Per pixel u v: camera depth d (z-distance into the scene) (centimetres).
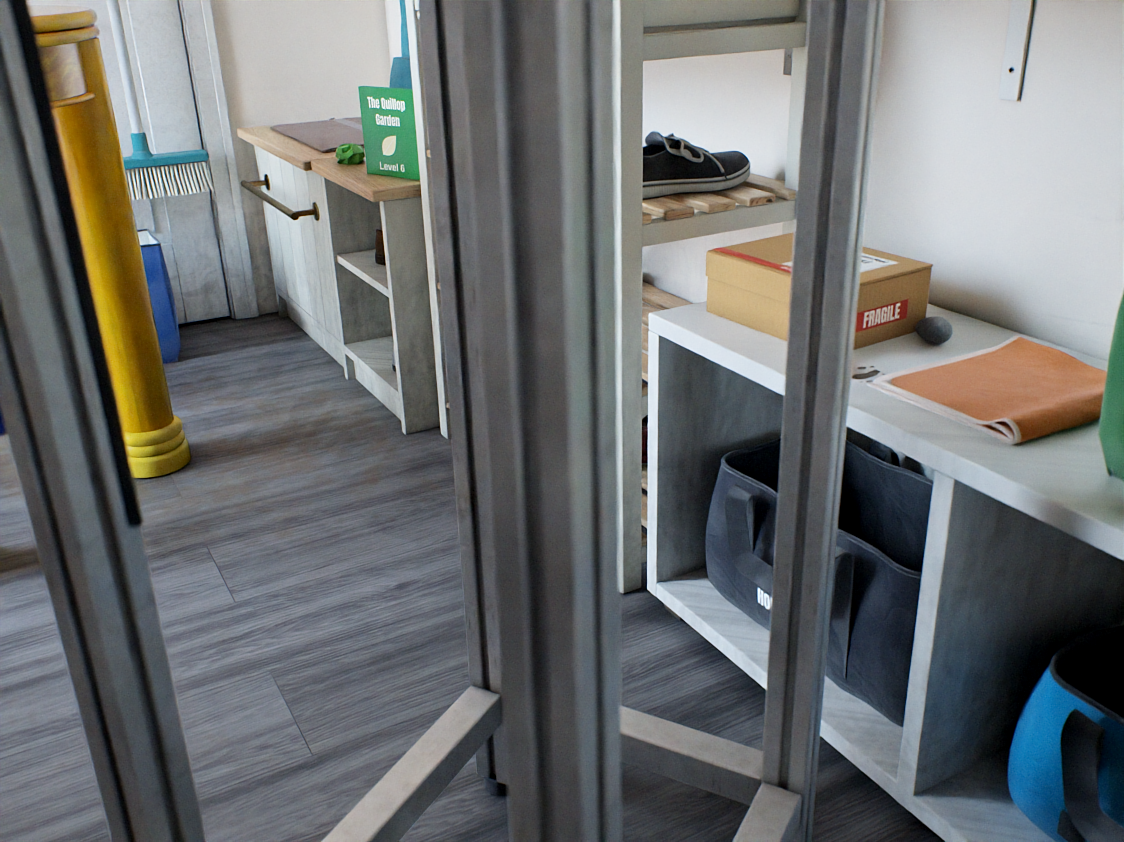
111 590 60.8
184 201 251.5
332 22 253.7
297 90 255.1
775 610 87.4
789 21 132.6
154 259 228.3
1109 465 85.4
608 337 41.1
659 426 131.7
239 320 265.2
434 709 126.5
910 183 126.8
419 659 135.5
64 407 56.0
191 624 144.1
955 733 104.6
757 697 126.9
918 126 123.9
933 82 120.7
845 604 113.3
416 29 168.0
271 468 187.6
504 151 36.8
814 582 84.7
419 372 195.9
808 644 87.1
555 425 40.0
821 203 73.9
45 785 116.9
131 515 48.2
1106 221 106.1
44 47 149.1
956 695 102.4
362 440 197.4
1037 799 97.1
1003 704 107.2
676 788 113.6
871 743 111.6
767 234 151.8
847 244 73.4
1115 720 89.1
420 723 124.2
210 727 124.7
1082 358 109.8
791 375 79.0
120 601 62.4
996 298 119.6
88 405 57.4
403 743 121.2
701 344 119.3
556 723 45.9
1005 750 110.3
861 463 134.8
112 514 60.1
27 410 56.9
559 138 35.5
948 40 117.8
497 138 36.6
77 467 57.4
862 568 111.9
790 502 83.0
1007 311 118.7
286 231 242.8
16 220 51.9
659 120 168.8
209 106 245.7
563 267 37.3
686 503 138.5
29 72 40.5
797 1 131.2
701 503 139.9
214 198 254.1
